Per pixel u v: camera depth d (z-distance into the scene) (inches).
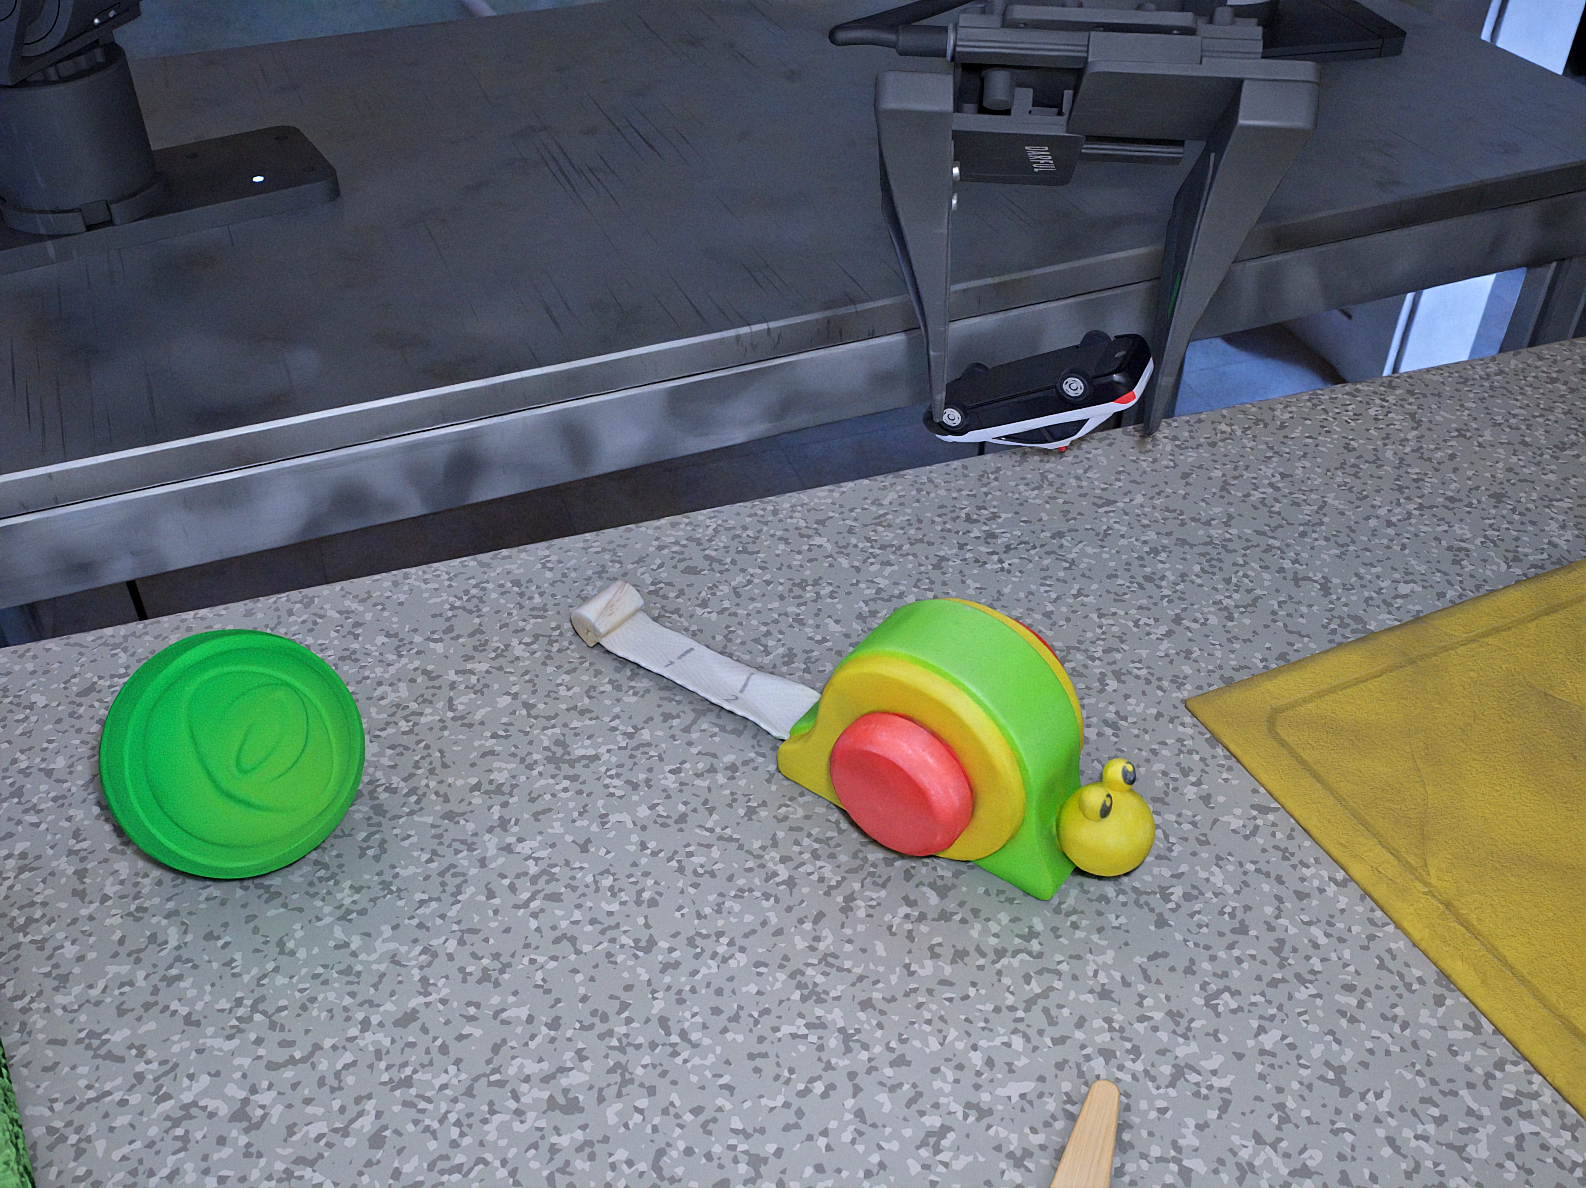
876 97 15.73
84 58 23.35
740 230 25.31
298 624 19.16
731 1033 14.55
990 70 17.19
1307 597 19.79
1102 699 18.24
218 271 23.99
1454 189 27.00
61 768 17.17
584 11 33.68
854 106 29.56
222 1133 13.68
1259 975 15.14
